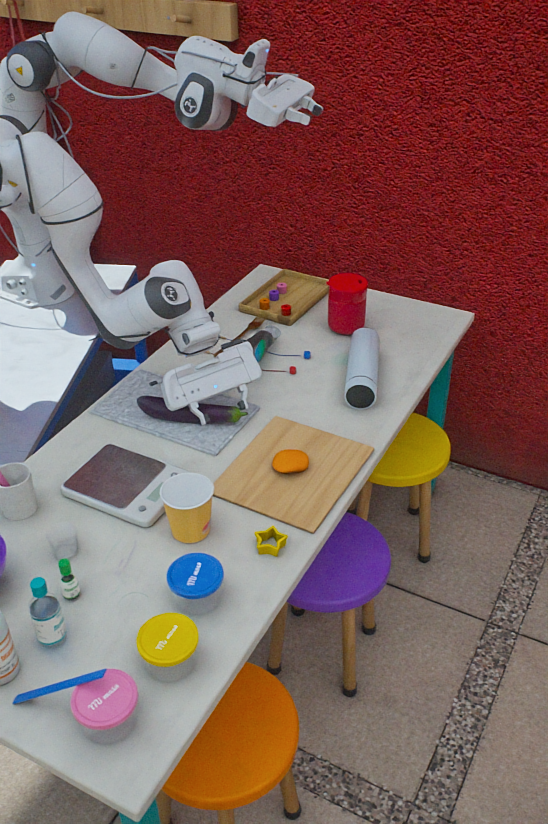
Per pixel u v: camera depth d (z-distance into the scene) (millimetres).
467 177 1922
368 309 2013
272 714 1394
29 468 1429
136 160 2368
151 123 2272
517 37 1709
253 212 2269
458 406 2289
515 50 1724
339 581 1628
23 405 1864
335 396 1722
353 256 2190
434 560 2099
